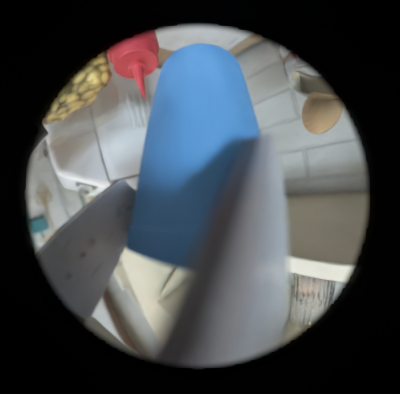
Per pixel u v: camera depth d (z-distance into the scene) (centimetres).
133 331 112.0
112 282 192.5
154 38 11.7
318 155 31.7
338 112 13.3
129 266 67.6
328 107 13.8
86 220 5.8
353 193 27.2
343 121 25.8
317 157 32.0
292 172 37.0
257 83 36.2
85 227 5.7
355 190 27.7
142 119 31.0
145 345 97.2
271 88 34.3
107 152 26.4
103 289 5.9
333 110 13.5
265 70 33.7
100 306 147.8
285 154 37.0
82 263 5.4
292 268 16.2
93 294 5.5
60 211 194.5
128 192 7.6
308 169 34.1
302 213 26.0
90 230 5.8
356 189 27.5
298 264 15.6
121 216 7.1
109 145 26.6
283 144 36.7
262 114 38.1
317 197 31.6
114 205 6.9
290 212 28.0
